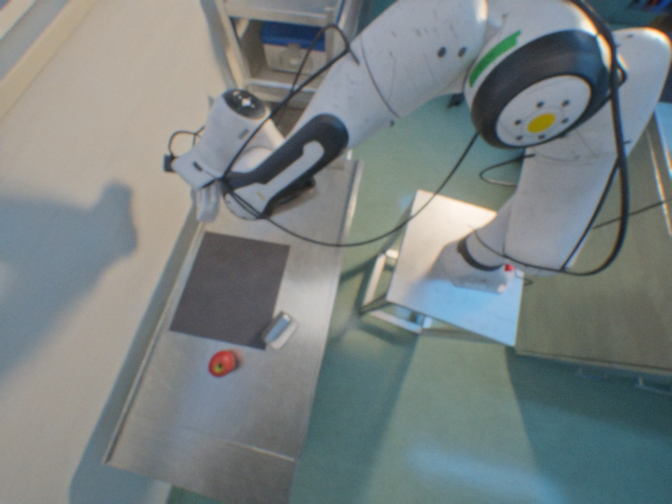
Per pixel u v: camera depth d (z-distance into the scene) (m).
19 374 0.494
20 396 0.503
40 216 0.476
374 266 1.604
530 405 1.340
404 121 1.975
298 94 1.027
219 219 0.853
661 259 0.793
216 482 0.621
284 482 0.618
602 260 0.974
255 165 0.405
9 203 0.429
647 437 1.283
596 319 0.952
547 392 1.357
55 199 0.494
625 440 1.281
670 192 0.805
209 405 0.675
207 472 0.628
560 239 0.395
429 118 1.979
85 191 0.545
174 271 0.889
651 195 0.856
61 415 0.593
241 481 0.620
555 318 1.127
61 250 0.522
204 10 0.778
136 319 0.761
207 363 0.709
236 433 0.653
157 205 0.752
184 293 0.771
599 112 0.265
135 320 0.758
